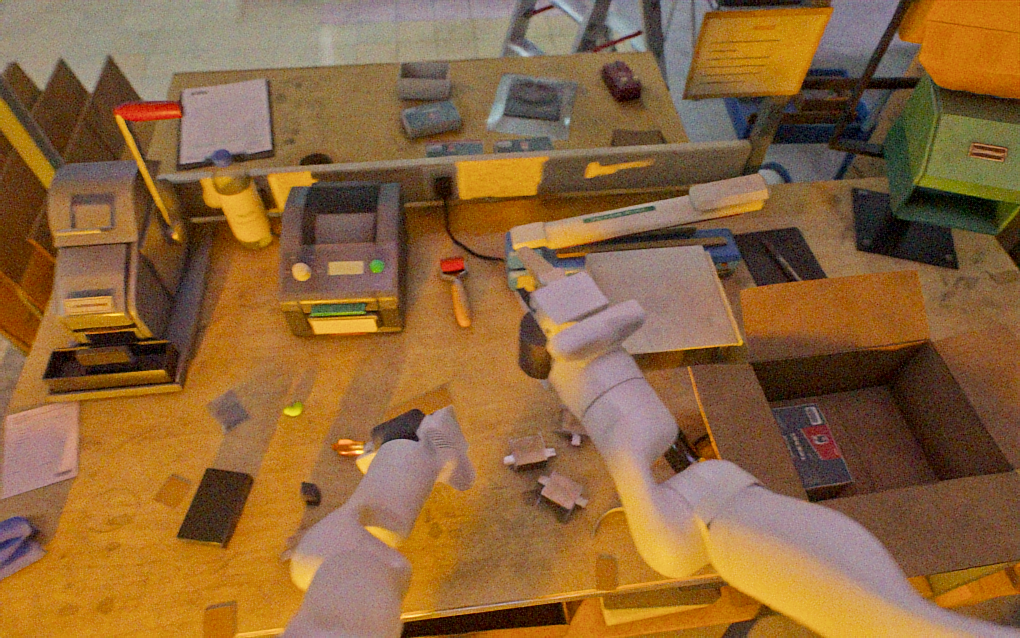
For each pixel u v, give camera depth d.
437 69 1.713
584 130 1.648
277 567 0.925
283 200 1.301
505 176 1.328
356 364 1.128
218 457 1.019
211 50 3.169
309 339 1.155
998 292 1.277
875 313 1.016
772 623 1.730
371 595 0.406
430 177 1.302
